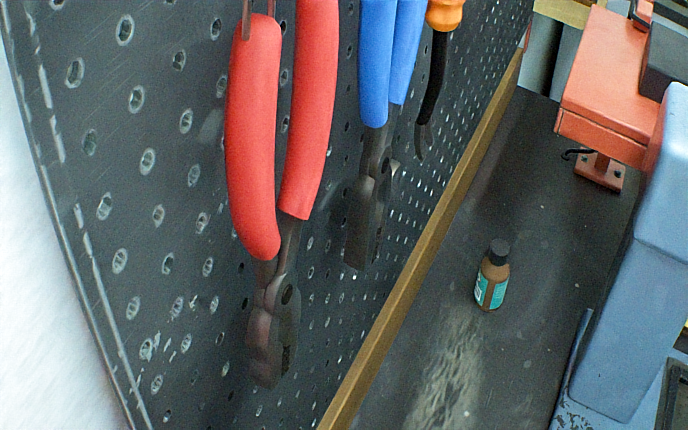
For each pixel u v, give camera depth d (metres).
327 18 0.267
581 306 0.834
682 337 0.800
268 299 0.313
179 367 0.305
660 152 0.473
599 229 0.930
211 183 0.284
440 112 0.646
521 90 1.156
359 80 0.361
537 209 0.952
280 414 0.468
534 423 0.719
